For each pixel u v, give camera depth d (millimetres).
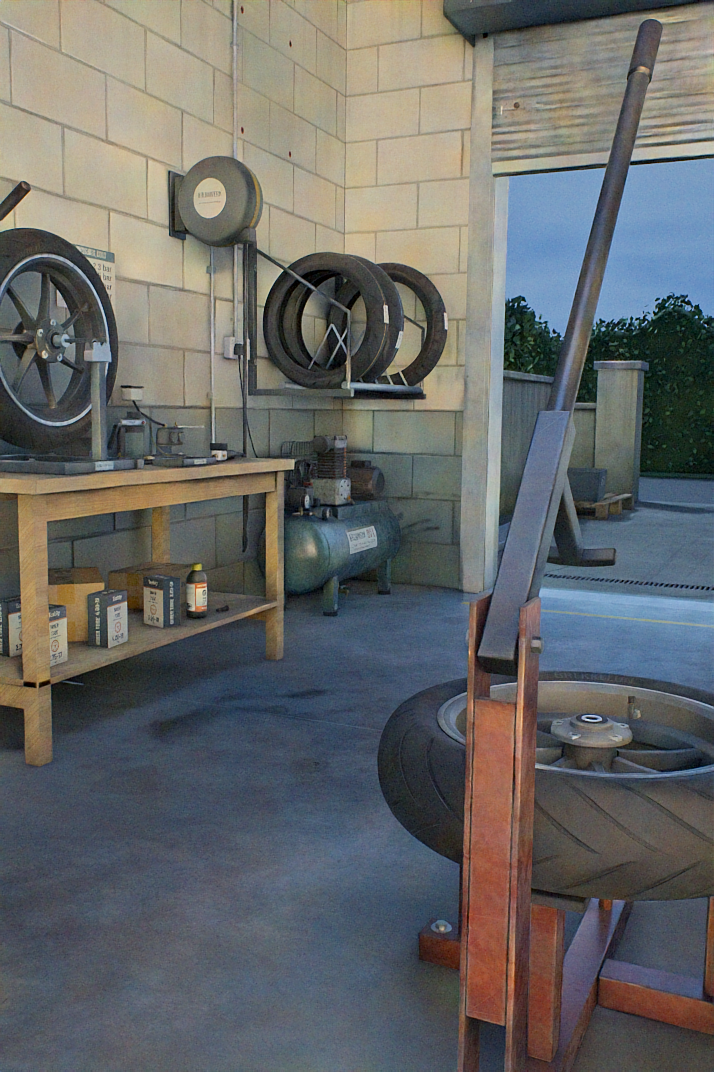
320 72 4817
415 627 4179
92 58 3348
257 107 4314
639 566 5944
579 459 10479
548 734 1608
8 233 2600
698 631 4169
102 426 2696
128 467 2809
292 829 2145
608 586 5237
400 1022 1471
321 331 4996
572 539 1255
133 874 1929
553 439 1147
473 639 1020
